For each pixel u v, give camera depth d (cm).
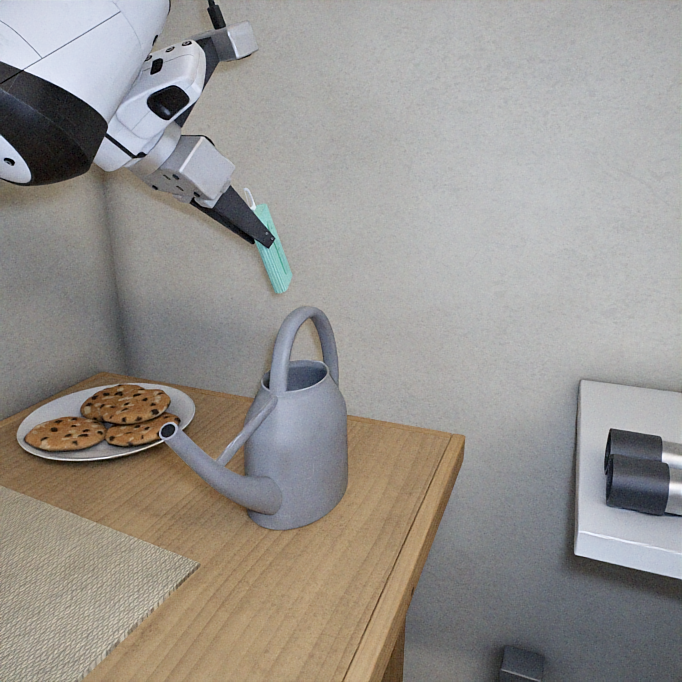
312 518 53.7
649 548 40.5
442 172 67.2
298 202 74.9
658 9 55.3
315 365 58.3
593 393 64.4
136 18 37.2
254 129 74.0
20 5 32.8
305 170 73.2
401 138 67.7
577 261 64.7
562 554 76.4
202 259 83.0
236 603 44.9
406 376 76.8
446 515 81.1
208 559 49.5
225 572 48.0
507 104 62.5
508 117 62.9
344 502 57.2
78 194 81.3
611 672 79.0
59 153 34.9
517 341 70.0
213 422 73.2
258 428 51.1
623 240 62.4
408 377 76.7
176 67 45.9
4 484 60.2
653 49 56.4
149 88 45.4
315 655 40.4
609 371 67.1
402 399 78.1
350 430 71.1
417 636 89.6
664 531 41.9
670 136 58.0
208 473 41.5
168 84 45.2
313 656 40.3
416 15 63.1
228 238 80.3
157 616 43.7
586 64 58.8
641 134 58.9
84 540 51.3
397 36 64.5
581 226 63.5
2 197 70.5
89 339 86.4
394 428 71.6
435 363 74.7
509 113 62.7
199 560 49.4
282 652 40.6
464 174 66.3
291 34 68.7
